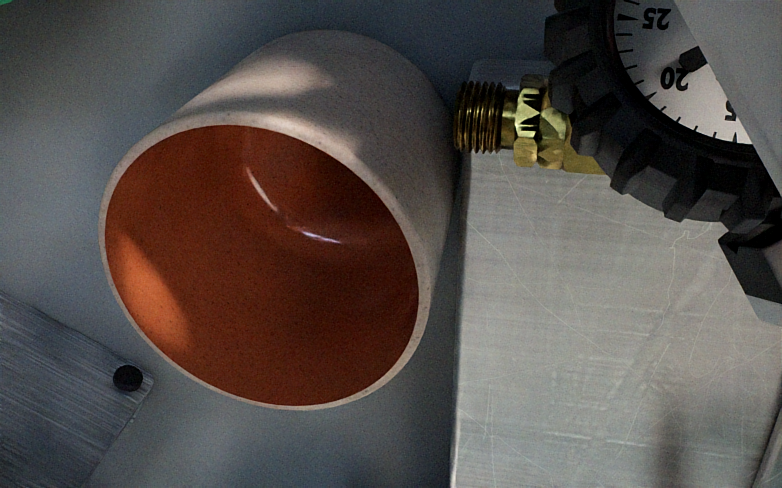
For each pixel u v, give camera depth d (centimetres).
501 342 21.0
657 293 19.1
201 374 18.0
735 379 19.9
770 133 6.2
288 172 23.4
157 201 18.7
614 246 18.6
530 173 18.1
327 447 29.9
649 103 9.2
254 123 13.9
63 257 27.6
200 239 20.9
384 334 18.6
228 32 21.5
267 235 23.8
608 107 9.3
